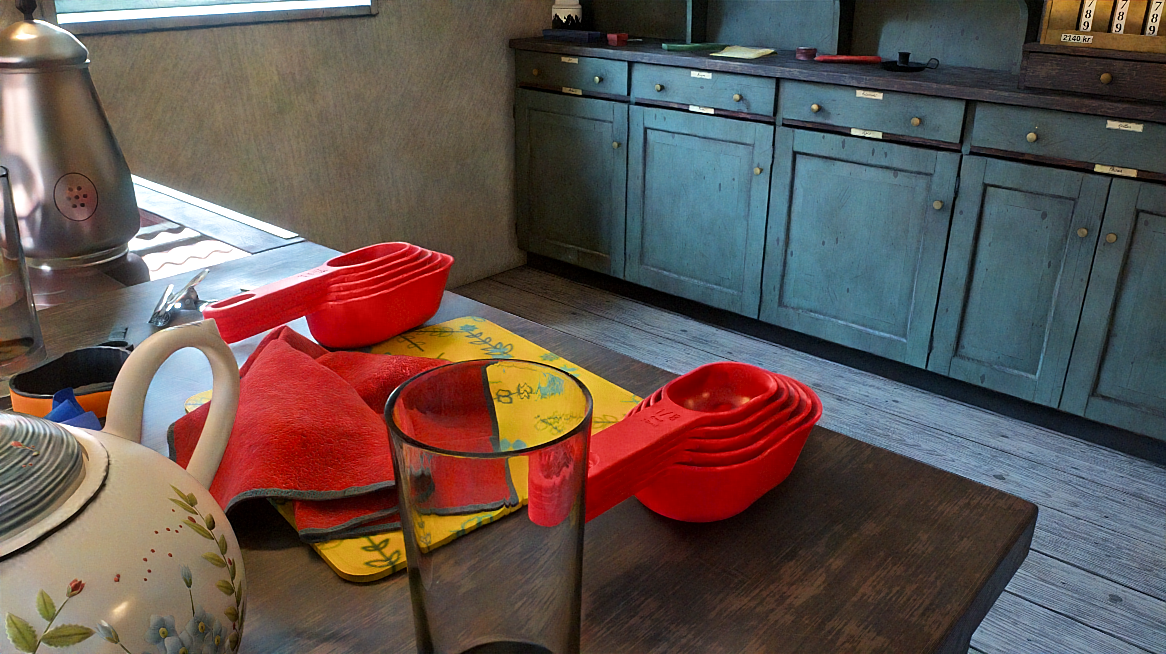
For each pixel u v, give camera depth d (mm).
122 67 2267
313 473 456
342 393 505
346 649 375
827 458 519
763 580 418
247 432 468
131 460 308
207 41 2412
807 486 492
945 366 2470
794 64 2580
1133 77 2005
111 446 312
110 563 266
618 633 386
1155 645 1644
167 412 563
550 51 3074
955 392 2537
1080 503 2071
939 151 2312
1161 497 2095
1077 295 2189
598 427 541
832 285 2631
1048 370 2287
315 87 2692
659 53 2806
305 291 606
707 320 3051
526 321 703
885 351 2578
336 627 387
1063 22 2129
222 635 291
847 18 2739
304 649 375
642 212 3028
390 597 406
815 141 2534
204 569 291
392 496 460
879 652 376
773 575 422
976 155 2329
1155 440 2220
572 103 3088
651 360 2775
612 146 3028
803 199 2613
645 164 2965
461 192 3240
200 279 702
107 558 266
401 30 2866
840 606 402
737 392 496
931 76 2378
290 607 399
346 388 510
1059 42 2144
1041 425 2401
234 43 2469
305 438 464
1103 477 2175
